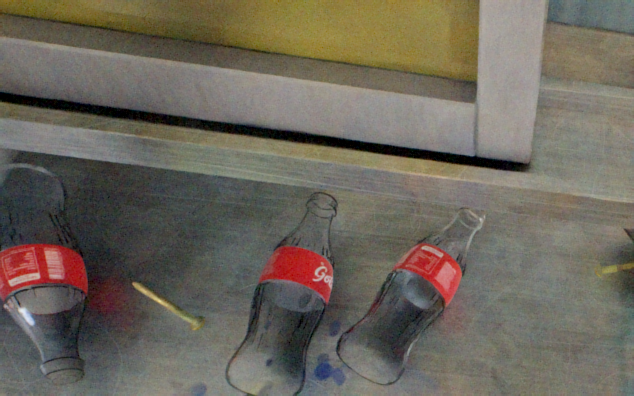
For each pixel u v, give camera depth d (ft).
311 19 0.869
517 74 0.842
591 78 1.441
